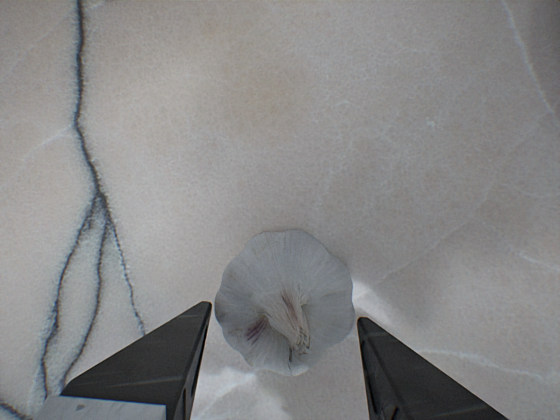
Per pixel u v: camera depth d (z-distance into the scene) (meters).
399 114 0.164
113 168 0.178
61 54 0.191
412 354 0.116
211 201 0.169
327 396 0.150
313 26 0.176
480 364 0.145
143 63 0.184
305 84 0.172
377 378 0.111
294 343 0.106
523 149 0.155
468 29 0.166
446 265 0.152
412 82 0.166
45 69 0.191
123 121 0.181
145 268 0.168
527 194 0.153
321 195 0.163
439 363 0.147
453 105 0.162
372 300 0.154
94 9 0.193
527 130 0.156
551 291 0.146
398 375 0.104
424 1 0.171
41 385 0.166
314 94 0.171
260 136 0.171
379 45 0.170
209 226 0.167
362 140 0.165
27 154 0.185
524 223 0.151
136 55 0.186
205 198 0.170
